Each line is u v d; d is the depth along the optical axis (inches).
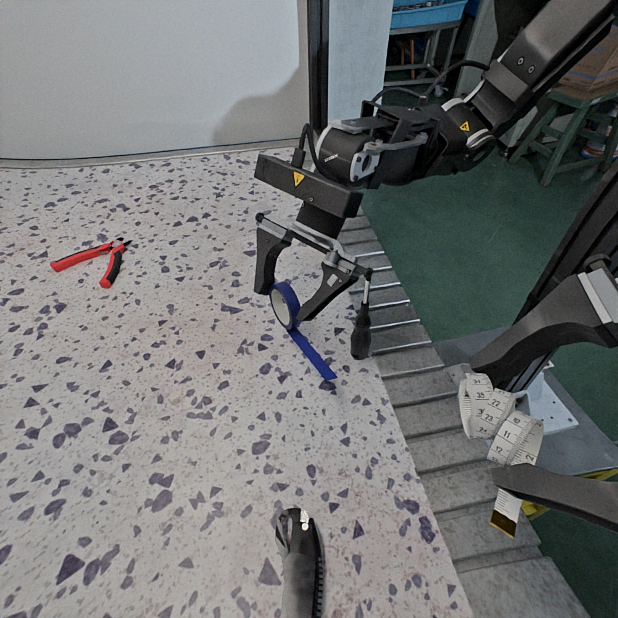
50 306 23.39
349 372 19.92
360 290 24.38
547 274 23.29
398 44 166.38
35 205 30.89
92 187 32.84
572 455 30.41
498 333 38.72
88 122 34.66
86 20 30.51
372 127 16.55
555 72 18.74
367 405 18.63
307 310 17.86
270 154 36.73
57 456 17.18
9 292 24.23
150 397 19.08
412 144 16.55
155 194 32.01
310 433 17.70
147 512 15.55
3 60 31.72
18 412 18.68
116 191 32.38
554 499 7.43
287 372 19.96
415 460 16.93
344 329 21.90
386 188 93.41
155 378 19.83
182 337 21.64
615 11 18.70
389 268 25.81
